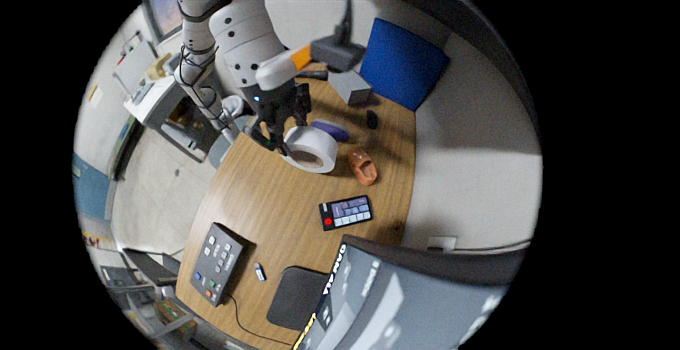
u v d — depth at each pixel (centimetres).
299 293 28.2
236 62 12.3
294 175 40.7
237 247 30.0
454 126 25.0
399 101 51.0
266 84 11.5
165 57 56.1
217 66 84.2
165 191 108.7
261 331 22.8
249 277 30.3
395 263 7.6
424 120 42.8
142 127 144.5
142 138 135.3
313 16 39.7
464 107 20.4
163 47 58.7
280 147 25.2
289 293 28.1
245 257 32.4
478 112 15.2
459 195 19.2
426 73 33.2
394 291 5.9
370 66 43.5
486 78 9.5
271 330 23.4
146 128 142.5
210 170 118.4
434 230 23.3
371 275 9.6
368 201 36.3
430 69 30.8
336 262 20.3
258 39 10.8
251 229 35.3
